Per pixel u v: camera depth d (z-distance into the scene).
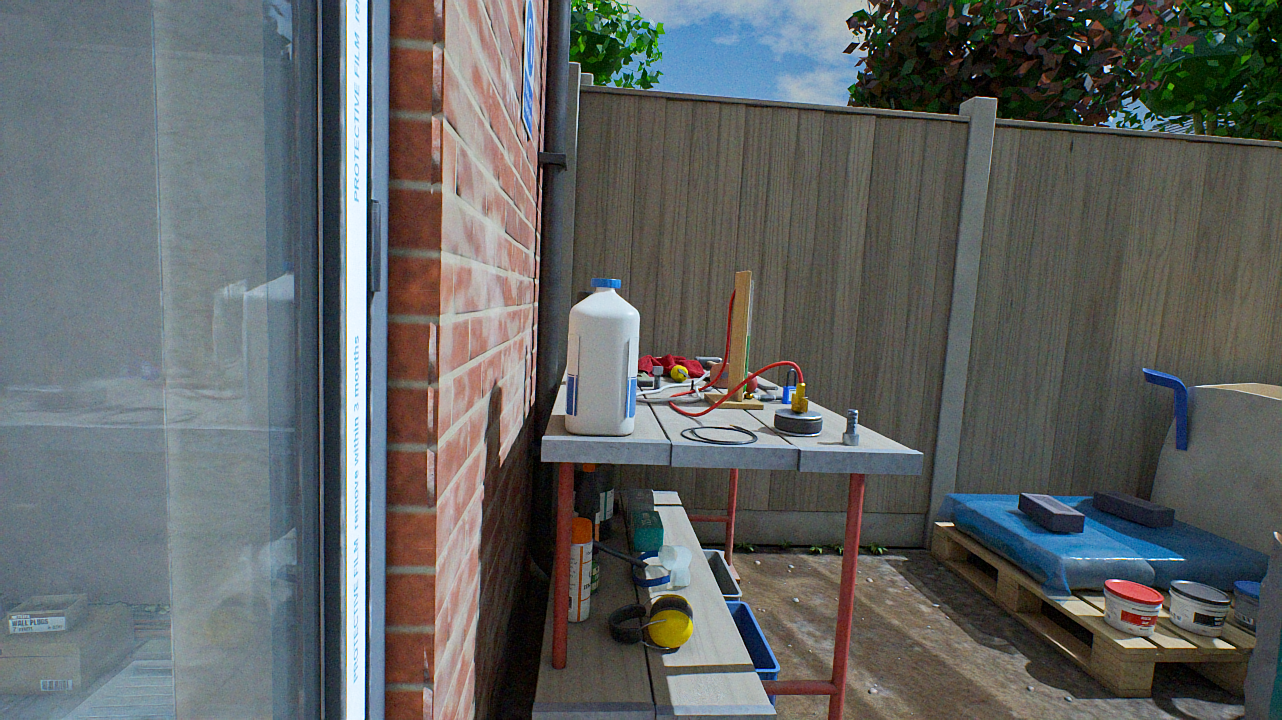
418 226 0.670
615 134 2.296
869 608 2.033
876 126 2.374
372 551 0.655
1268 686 1.427
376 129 0.613
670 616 1.292
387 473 0.698
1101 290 2.525
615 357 1.061
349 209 0.562
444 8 0.648
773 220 2.380
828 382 2.475
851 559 1.239
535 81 1.633
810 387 2.468
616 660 1.253
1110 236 2.502
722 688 1.180
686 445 1.043
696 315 2.395
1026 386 2.543
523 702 1.478
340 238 0.552
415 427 0.695
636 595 1.562
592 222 2.323
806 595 2.101
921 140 2.388
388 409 0.690
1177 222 2.520
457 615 0.861
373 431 0.642
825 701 1.541
